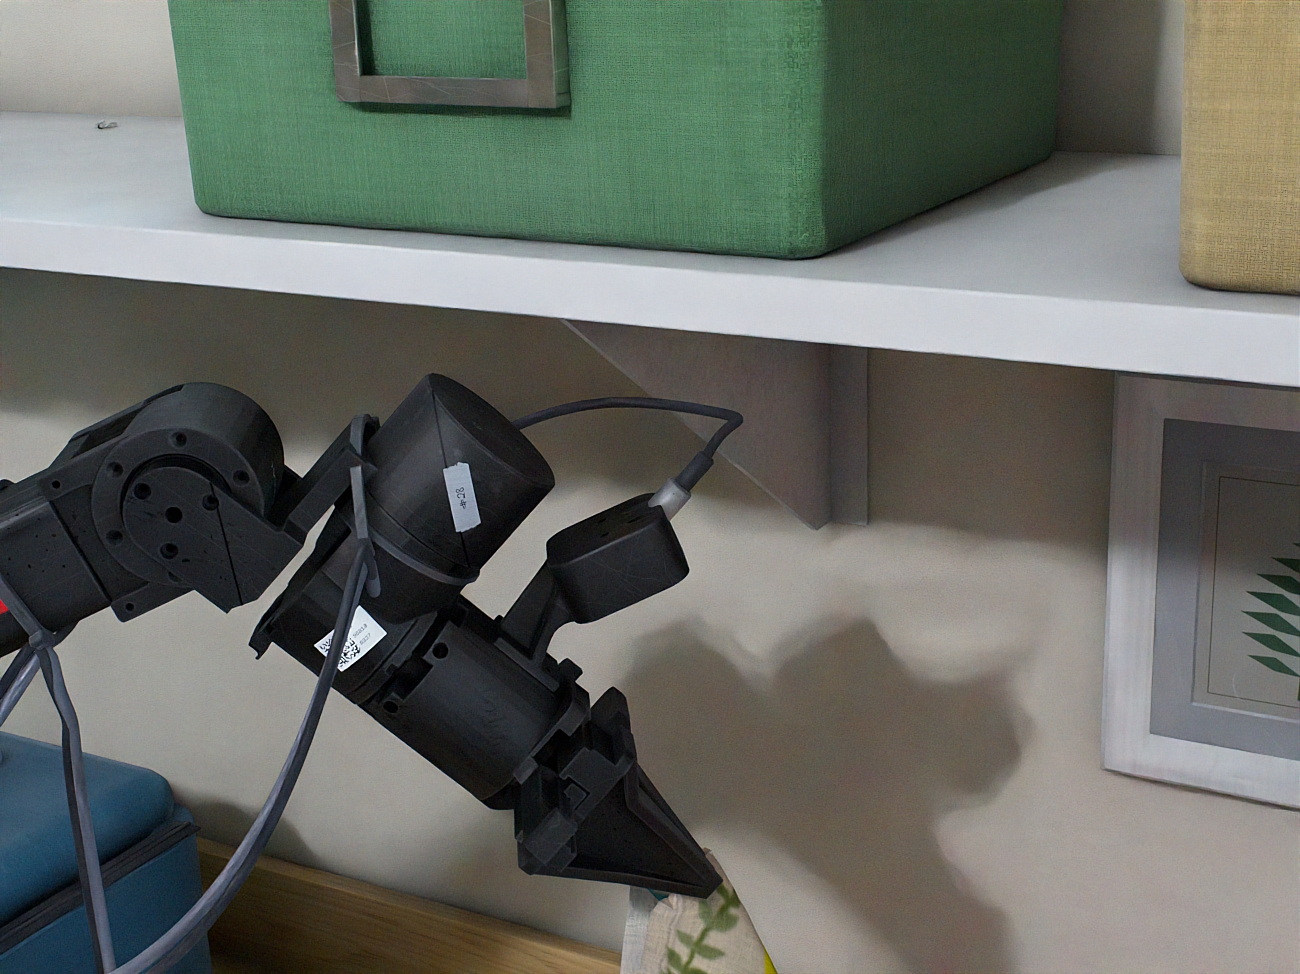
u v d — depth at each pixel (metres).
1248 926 0.965
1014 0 0.791
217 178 0.786
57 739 1.386
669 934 0.759
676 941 0.759
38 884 1.045
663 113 0.671
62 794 1.104
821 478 0.996
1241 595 0.905
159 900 1.095
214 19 0.761
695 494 1.055
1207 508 0.900
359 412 1.158
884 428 0.987
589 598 0.695
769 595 1.050
